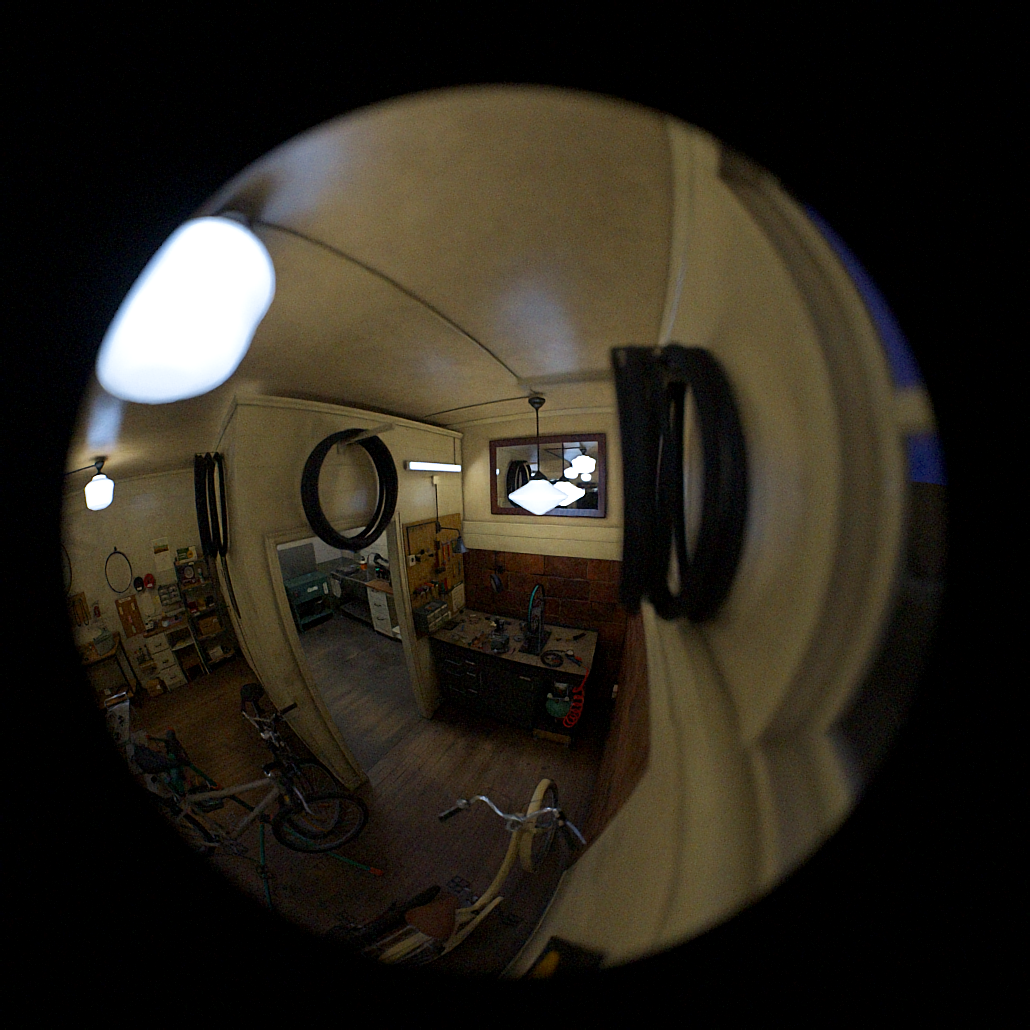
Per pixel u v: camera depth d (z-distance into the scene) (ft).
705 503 1.002
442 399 5.902
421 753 5.822
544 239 1.349
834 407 0.330
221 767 2.450
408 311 2.350
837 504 0.391
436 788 4.678
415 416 7.182
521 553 8.172
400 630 6.781
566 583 7.704
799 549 0.643
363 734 6.134
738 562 0.987
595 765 5.280
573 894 0.998
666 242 1.065
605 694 7.704
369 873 1.763
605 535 7.031
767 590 0.876
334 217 0.712
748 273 0.495
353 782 4.120
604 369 1.871
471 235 1.295
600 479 6.920
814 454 0.489
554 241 1.364
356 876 1.550
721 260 0.653
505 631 7.801
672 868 0.308
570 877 1.658
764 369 0.740
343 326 2.319
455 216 1.051
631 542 1.271
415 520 6.865
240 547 2.963
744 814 0.313
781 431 0.727
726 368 1.180
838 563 0.403
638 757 1.785
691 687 1.212
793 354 0.475
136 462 2.429
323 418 4.091
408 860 2.424
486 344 3.401
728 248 0.513
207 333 0.437
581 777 4.955
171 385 0.470
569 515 7.423
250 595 3.136
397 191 0.669
